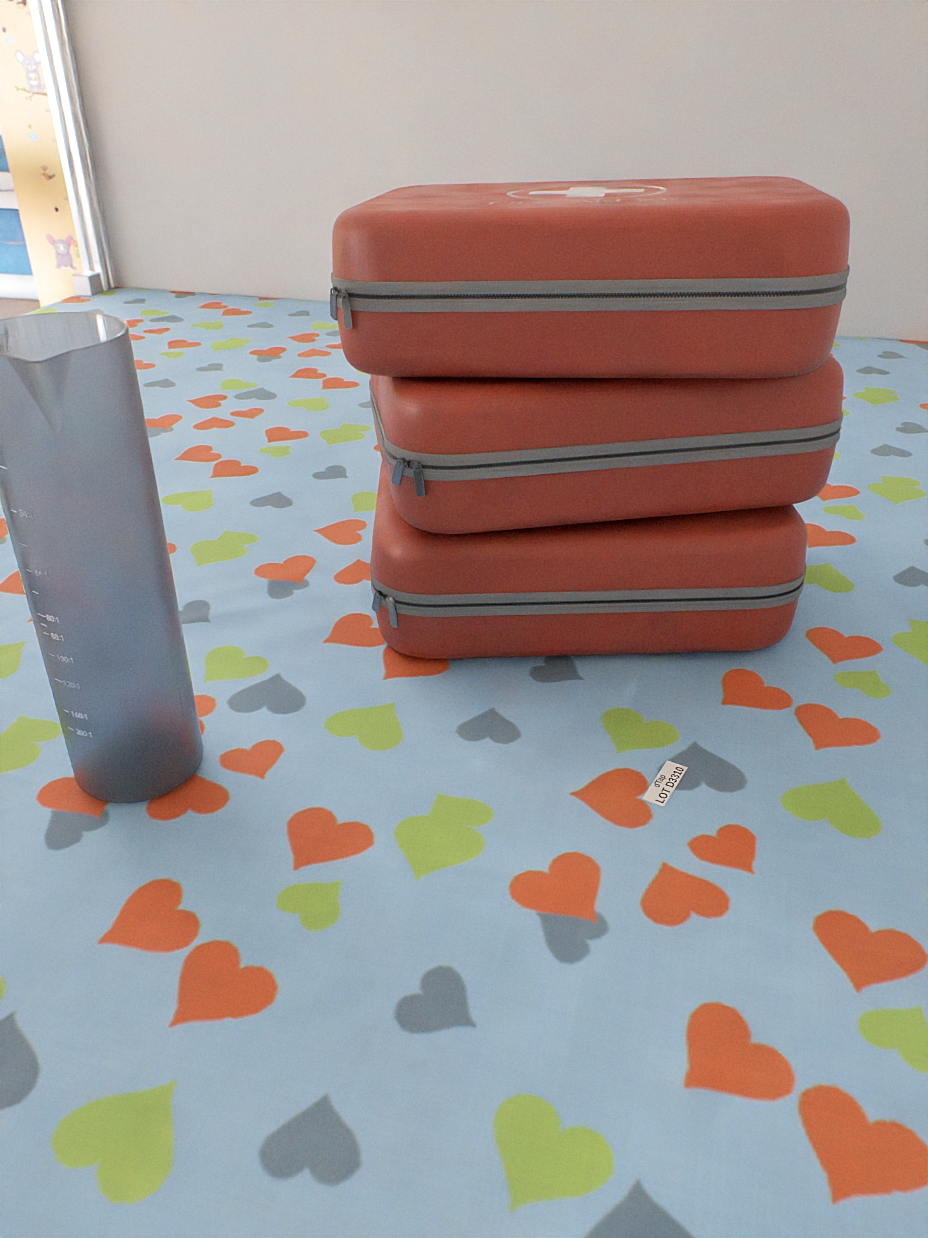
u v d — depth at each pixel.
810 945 0.408
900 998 0.386
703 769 0.504
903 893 0.432
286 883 0.438
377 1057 0.365
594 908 0.425
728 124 1.104
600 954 0.404
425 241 0.471
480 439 0.504
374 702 0.554
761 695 0.558
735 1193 0.323
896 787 0.492
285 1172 0.329
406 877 0.441
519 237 0.464
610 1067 0.361
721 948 0.407
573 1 1.086
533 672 0.579
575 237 0.460
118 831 0.467
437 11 1.127
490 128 1.172
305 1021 0.378
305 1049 0.368
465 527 0.529
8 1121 0.345
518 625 0.566
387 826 0.469
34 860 0.451
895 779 0.497
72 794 0.489
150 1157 0.334
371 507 0.775
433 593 0.554
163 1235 0.313
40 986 0.393
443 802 0.483
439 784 0.494
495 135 1.175
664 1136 0.339
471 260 0.471
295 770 0.504
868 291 1.150
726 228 0.450
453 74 1.154
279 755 0.514
